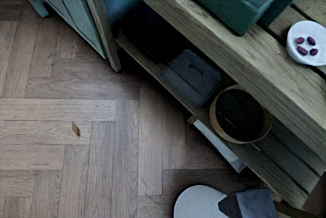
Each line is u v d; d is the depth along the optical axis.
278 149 0.767
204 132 1.004
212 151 1.044
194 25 0.333
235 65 0.329
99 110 1.057
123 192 0.956
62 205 0.919
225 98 0.808
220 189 0.995
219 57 0.346
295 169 0.750
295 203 0.716
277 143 0.773
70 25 1.071
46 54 1.121
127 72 1.129
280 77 0.282
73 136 1.009
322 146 0.311
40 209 0.907
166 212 0.946
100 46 0.912
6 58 1.096
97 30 0.817
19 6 1.194
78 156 0.985
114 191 0.954
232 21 0.278
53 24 1.178
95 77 1.106
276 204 0.772
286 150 0.768
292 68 0.288
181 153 1.029
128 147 1.016
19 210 0.899
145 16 0.835
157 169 0.998
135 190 0.963
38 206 0.910
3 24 1.152
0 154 0.957
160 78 0.809
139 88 1.109
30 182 0.934
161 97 1.104
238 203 0.443
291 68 0.288
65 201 0.925
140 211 0.939
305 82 0.284
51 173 0.953
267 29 0.310
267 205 0.442
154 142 1.034
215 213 0.564
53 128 1.012
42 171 0.952
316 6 0.327
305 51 0.284
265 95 0.327
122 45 0.837
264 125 0.769
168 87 0.801
